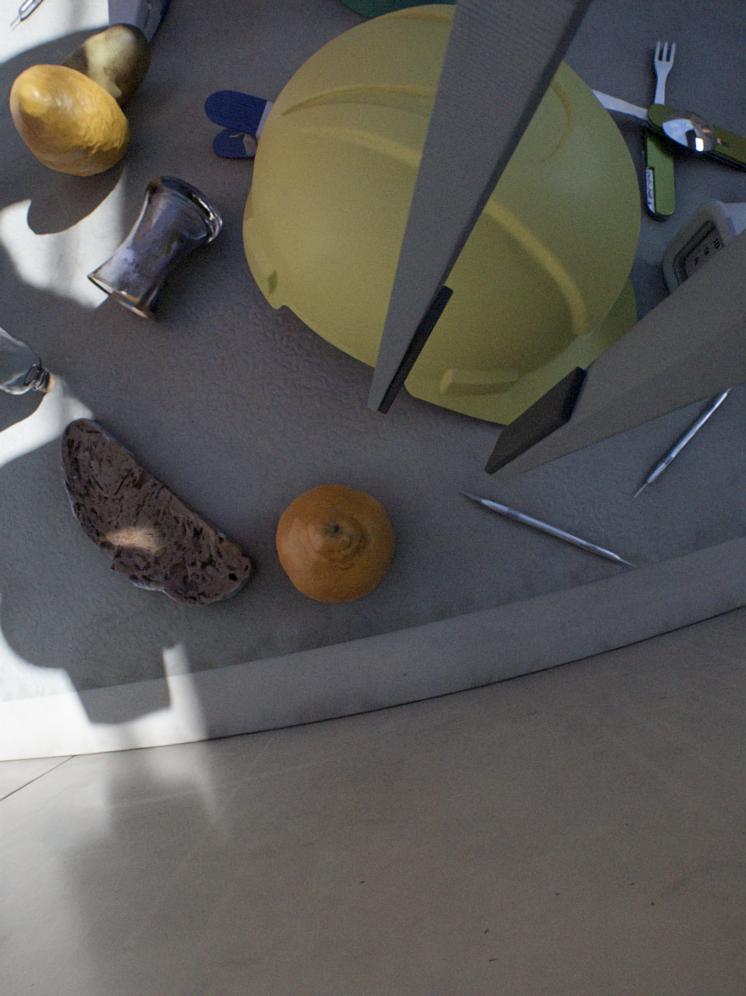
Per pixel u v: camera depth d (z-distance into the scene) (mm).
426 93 177
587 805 151
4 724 348
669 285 326
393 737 272
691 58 344
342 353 346
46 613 349
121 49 321
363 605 335
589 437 75
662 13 348
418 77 175
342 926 119
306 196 214
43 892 152
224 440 347
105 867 168
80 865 171
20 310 367
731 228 250
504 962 93
